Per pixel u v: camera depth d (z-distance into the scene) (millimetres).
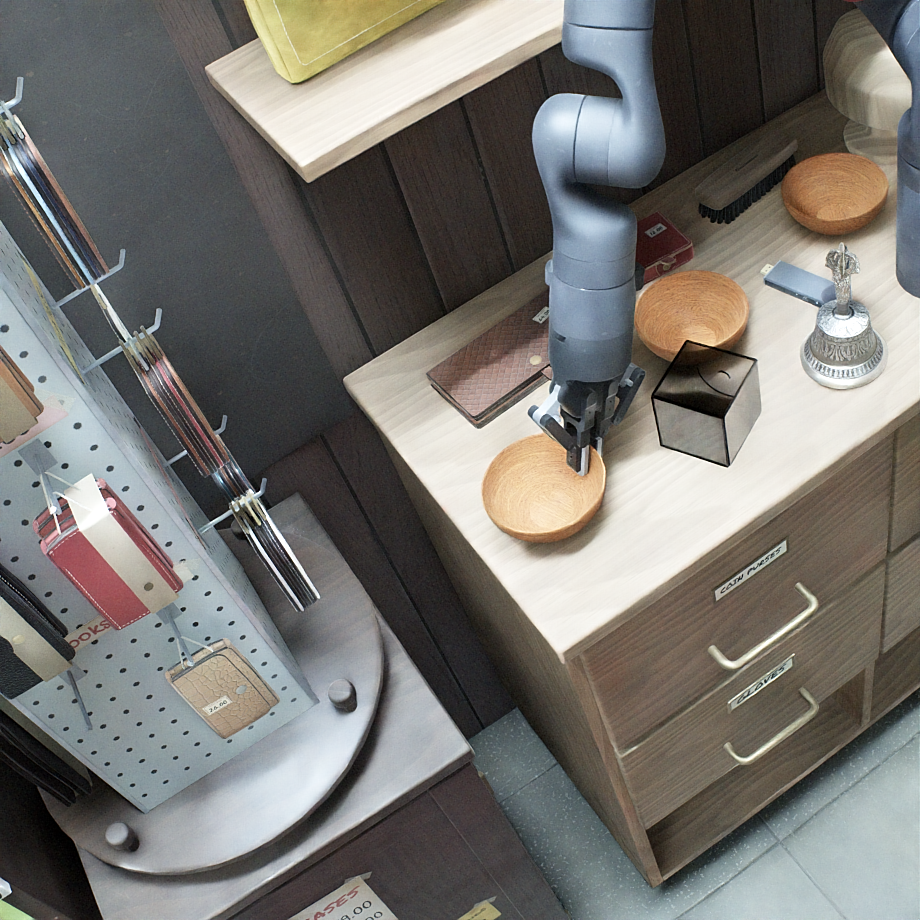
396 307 1297
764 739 1440
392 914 1261
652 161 868
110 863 1077
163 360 850
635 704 1183
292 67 919
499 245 1320
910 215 1095
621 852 1758
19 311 714
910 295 1172
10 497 795
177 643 918
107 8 925
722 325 1195
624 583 1044
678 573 1041
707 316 1210
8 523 808
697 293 1212
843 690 1660
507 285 1340
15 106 934
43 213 702
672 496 1091
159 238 1085
